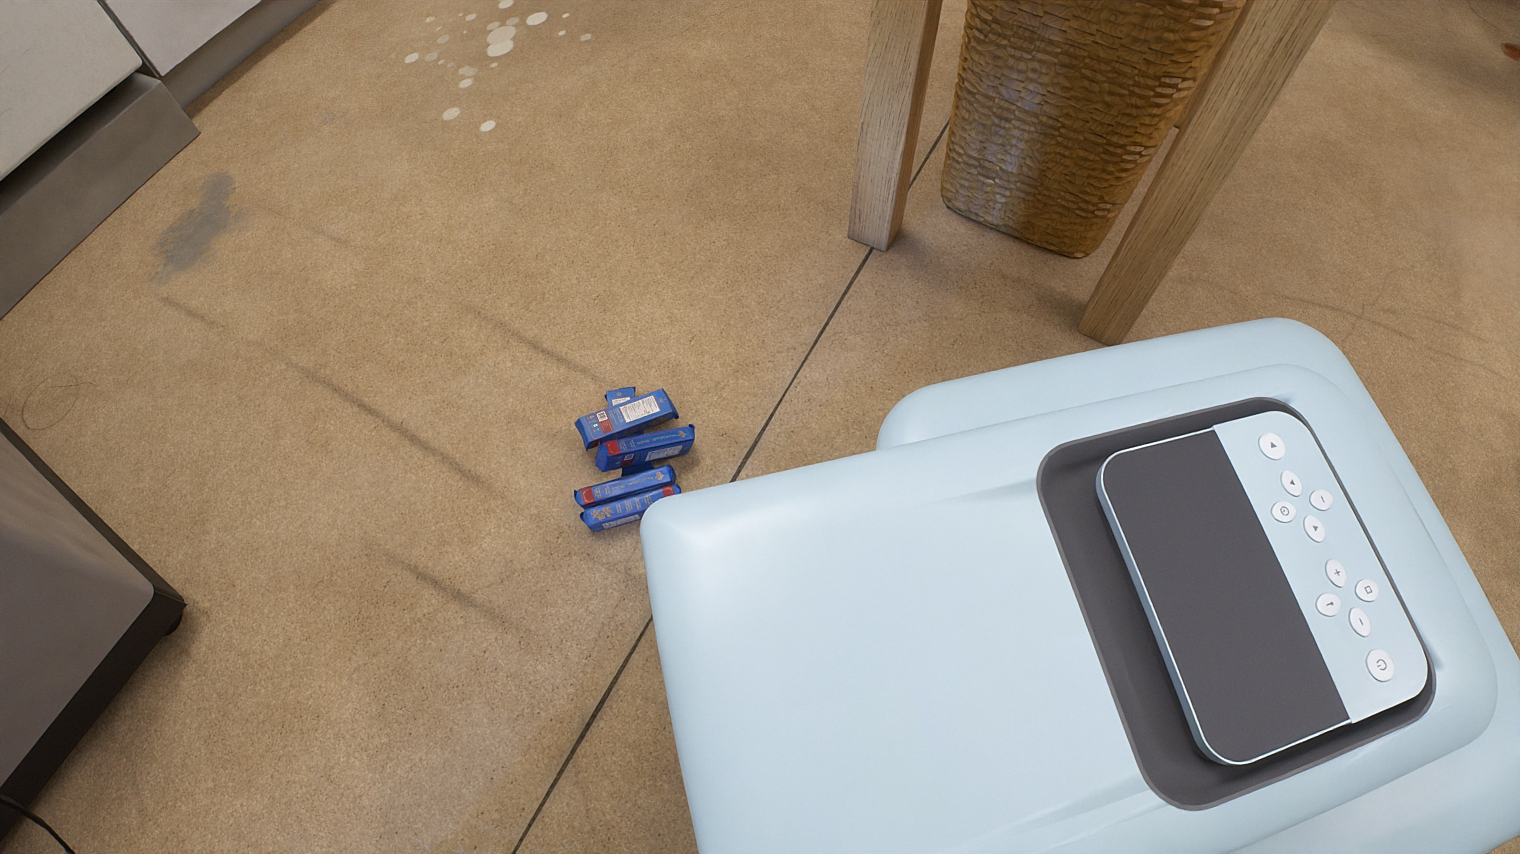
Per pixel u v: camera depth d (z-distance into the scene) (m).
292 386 0.930
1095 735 0.404
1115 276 0.866
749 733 0.405
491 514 0.853
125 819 0.678
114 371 0.941
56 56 0.895
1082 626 0.433
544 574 0.821
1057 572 0.449
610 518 0.817
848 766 0.398
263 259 1.033
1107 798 0.388
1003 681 0.419
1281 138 1.184
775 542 0.457
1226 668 0.420
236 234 1.058
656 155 1.121
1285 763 0.408
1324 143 1.185
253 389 0.928
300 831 0.685
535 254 1.030
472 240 1.044
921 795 0.390
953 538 0.459
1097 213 0.942
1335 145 1.184
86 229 1.056
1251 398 0.509
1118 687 0.438
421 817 0.699
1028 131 0.877
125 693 0.740
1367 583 0.442
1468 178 1.164
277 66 1.258
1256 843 0.471
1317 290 1.026
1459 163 1.182
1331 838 0.470
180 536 0.830
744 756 0.400
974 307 0.994
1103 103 0.794
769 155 1.122
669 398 0.890
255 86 1.232
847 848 0.378
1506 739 0.497
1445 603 0.440
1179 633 0.431
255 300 0.997
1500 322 1.011
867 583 0.446
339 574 0.814
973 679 0.420
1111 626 0.455
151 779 0.699
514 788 0.716
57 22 0.877
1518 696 0.513
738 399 0.925
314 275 1.017
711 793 0.393
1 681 0.575
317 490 0.862
